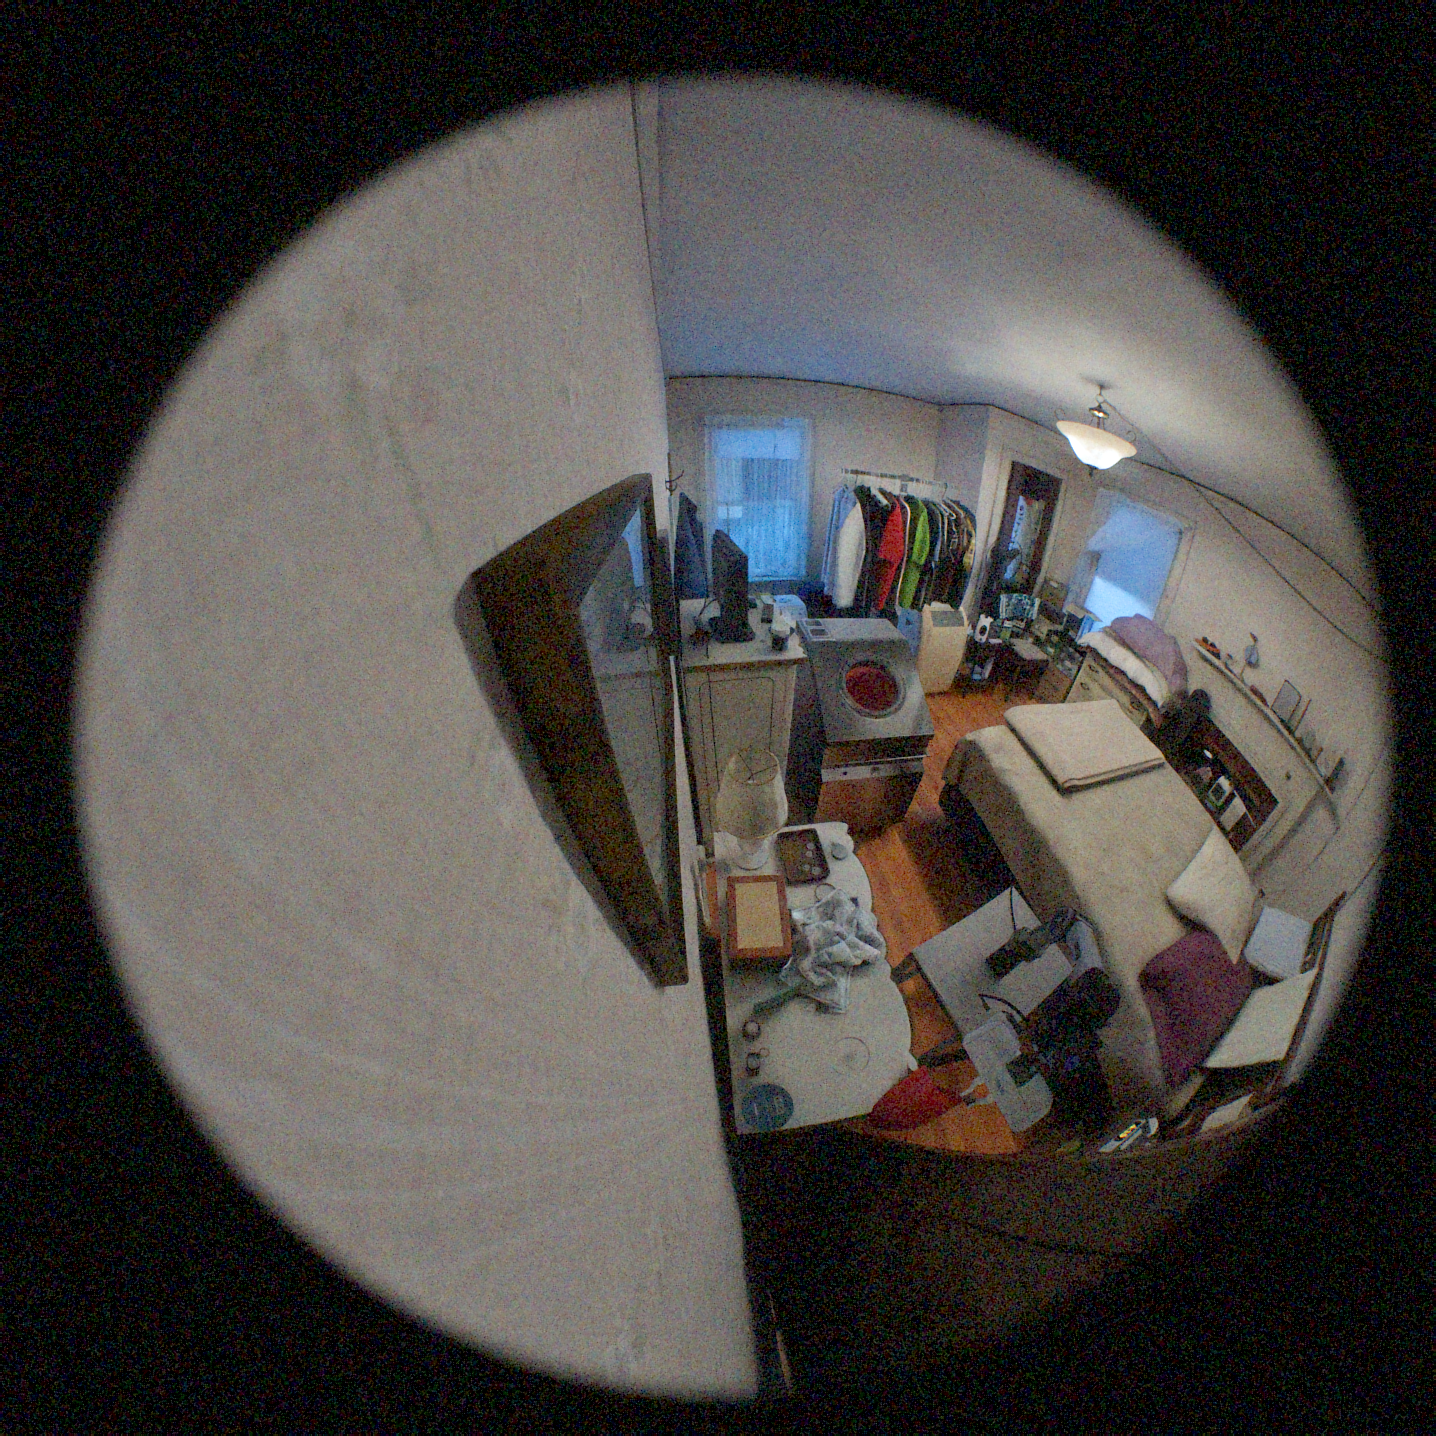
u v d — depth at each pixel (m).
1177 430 0.642
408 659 0.054
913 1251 0.192
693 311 1.005
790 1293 0.326
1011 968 0.822
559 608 0.086
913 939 1.595
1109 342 0.406
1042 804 1.333
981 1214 0.161
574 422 0.151
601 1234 0.050
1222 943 0.530
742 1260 0.288
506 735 0.094
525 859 0.096
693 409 2.467
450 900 0.059
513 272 0.053
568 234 0.074
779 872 1.079
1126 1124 0.353
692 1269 0.091
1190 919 0.764
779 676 1.345
